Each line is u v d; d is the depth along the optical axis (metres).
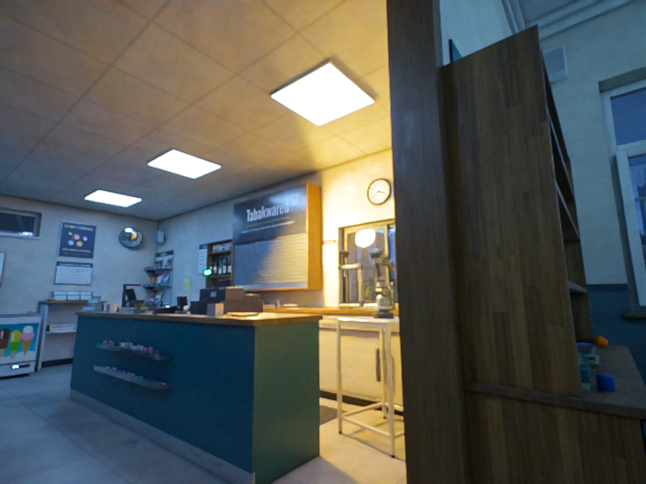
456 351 1.028
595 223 2.600
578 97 2.766
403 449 2.370
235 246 5.025
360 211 3.972
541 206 0.975
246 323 1.996
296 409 2.163
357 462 2.186
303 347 2.271
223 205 5.768
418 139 1.174
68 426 2.895
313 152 3.910
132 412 2.797
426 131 1.159
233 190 5.246
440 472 1.004
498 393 0.979
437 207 1.103
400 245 1.170
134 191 5.270
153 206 6.112
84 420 3.030
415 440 1.060
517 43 1.069
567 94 2.815
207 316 2.313
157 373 2.622
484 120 1.103
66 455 2.355
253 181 4.853
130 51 2.325
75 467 2.183
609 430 0.834
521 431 0.943
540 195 0.980
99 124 3.275
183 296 2.813
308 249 4.077
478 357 1.031
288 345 2.167
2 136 3.519
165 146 3.739
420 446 1.049
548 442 0.904
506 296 1.003
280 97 2.797
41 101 2.906
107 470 2.134
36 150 3.838
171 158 3.984
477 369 1.029
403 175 1.194
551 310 0.932
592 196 2.631
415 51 1.224
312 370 2.316
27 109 3.027
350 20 2.074
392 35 1.295
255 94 2.803
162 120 3.202
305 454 2.183
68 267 5.901
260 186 5.069
